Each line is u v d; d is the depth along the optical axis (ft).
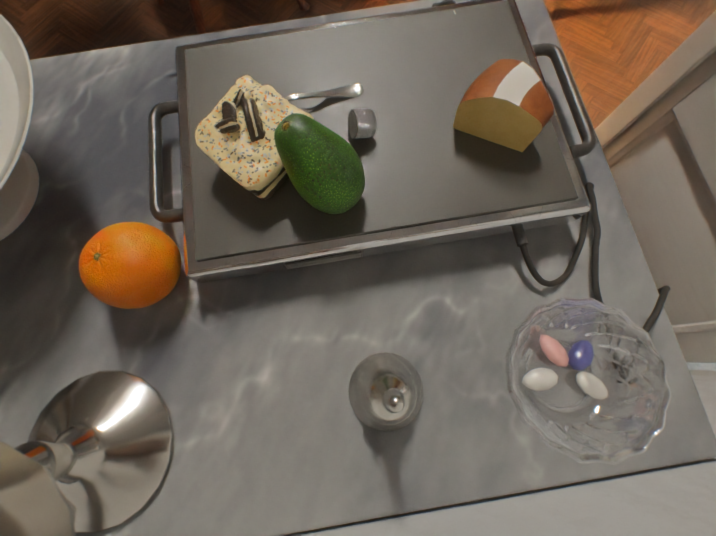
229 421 1.064
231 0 5.405
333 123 1.142
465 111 1.040
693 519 0.768
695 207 2.343
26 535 0.285
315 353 1.109
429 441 1.037
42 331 1.147
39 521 0.286
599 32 5.085
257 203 1.076
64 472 0.870
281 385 1.087
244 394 1.083
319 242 1.050
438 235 1.056
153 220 1.237
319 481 1.017
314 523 0.991
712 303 2.333
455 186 1.075
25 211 1.247
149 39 5.251
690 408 1.042
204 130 0.982
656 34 5.052
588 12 5.181
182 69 1.223
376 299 1.147
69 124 1.347
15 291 1.184
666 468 1.034
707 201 2.273
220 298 1.161
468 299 1.140
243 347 1.119
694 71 2.187
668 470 1.019
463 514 0.965
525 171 1.082
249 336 1.127
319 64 1.202
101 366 1.115
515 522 0.879
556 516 0.874
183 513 1.005
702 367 3.899
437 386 1.075
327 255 1.056
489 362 1.089
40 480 0.292
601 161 1.253
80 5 5.453
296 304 1.150
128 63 1.413
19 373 1.115
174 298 1.165
